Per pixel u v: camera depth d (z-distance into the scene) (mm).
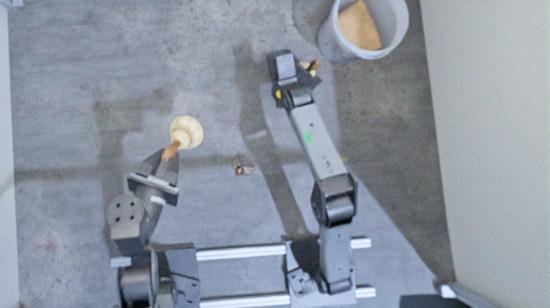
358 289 1074
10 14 1152
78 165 1118
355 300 1063
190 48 1144
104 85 1136
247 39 1146
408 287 1091
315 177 791
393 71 1138
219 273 1095
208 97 1133
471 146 987
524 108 843
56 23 1150
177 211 1108
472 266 1029
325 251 876
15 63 1141
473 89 966
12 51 1144
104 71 1139
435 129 1125
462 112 1010
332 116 1128
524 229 878
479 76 945
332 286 923
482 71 935
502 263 942
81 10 1153
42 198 1111
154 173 749
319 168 776
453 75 1033
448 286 1066
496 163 917
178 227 1104
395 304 1851
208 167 1117
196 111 1130
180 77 1138
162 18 1151
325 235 839
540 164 826
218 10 1153
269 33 1147
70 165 1118
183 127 847
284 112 1129
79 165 1118
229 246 1100
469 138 992
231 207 1109
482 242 985
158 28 1149
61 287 1092
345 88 1134
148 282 605
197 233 1103
